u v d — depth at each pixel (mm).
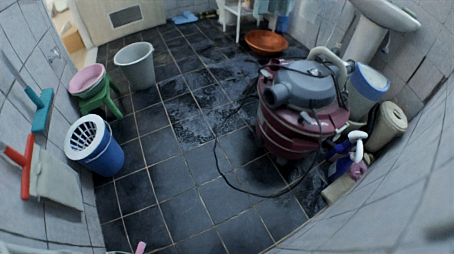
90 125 702
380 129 768
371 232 226
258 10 1139
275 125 665
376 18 605
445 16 311
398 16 463
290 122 567
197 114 1051
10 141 299
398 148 586
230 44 1508
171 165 867
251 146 934
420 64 625
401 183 287
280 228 699
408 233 131
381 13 538
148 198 767
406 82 774
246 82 1215
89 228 573
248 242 669
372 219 270
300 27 1506
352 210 436
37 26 494
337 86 555
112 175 814
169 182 817
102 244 603
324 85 547
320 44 1386
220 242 669
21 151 343
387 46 791
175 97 1127
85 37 1448
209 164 875
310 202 760
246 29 1704
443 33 378
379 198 337
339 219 448
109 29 1512
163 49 1468
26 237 235
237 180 830
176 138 957
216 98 1123
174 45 1503
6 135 284
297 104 555
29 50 442
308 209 741
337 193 743
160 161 879
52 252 280
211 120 1026
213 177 837
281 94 540
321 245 355
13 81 342
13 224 210
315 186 804
